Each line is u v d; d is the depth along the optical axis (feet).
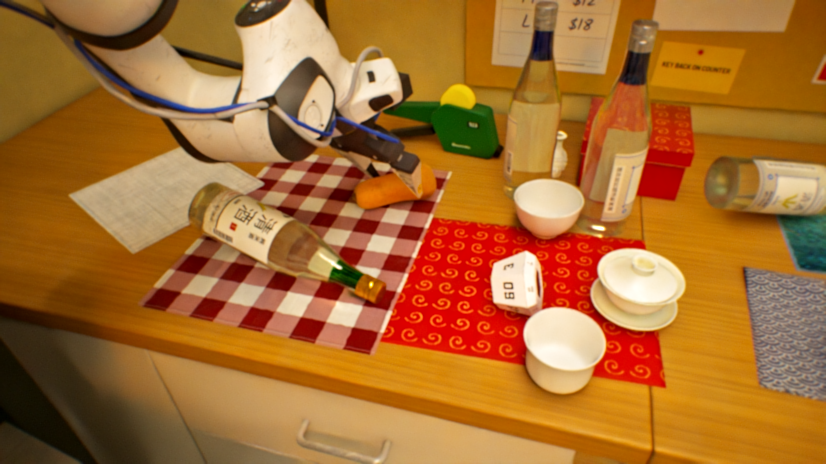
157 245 2.731
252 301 2.393
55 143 3.614
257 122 1.825
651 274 2.091
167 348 2.299
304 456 2.730
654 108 3.018
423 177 2.804
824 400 1.904
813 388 1.939
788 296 2.273
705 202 2.821
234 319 2.314
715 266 2.449
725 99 3.197
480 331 2.208
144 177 3.229
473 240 2.658
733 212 2.747
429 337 2.196
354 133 2.341
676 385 1.977
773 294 2.287
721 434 1.823
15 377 2.394
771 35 2.933
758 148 3.208
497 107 3.674
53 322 2.446
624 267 2.143
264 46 1.831
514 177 2.812
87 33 1.435
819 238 2.562
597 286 2.298
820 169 2.535
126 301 2.429
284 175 3.187
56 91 3.995
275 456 2.827
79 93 4.182
